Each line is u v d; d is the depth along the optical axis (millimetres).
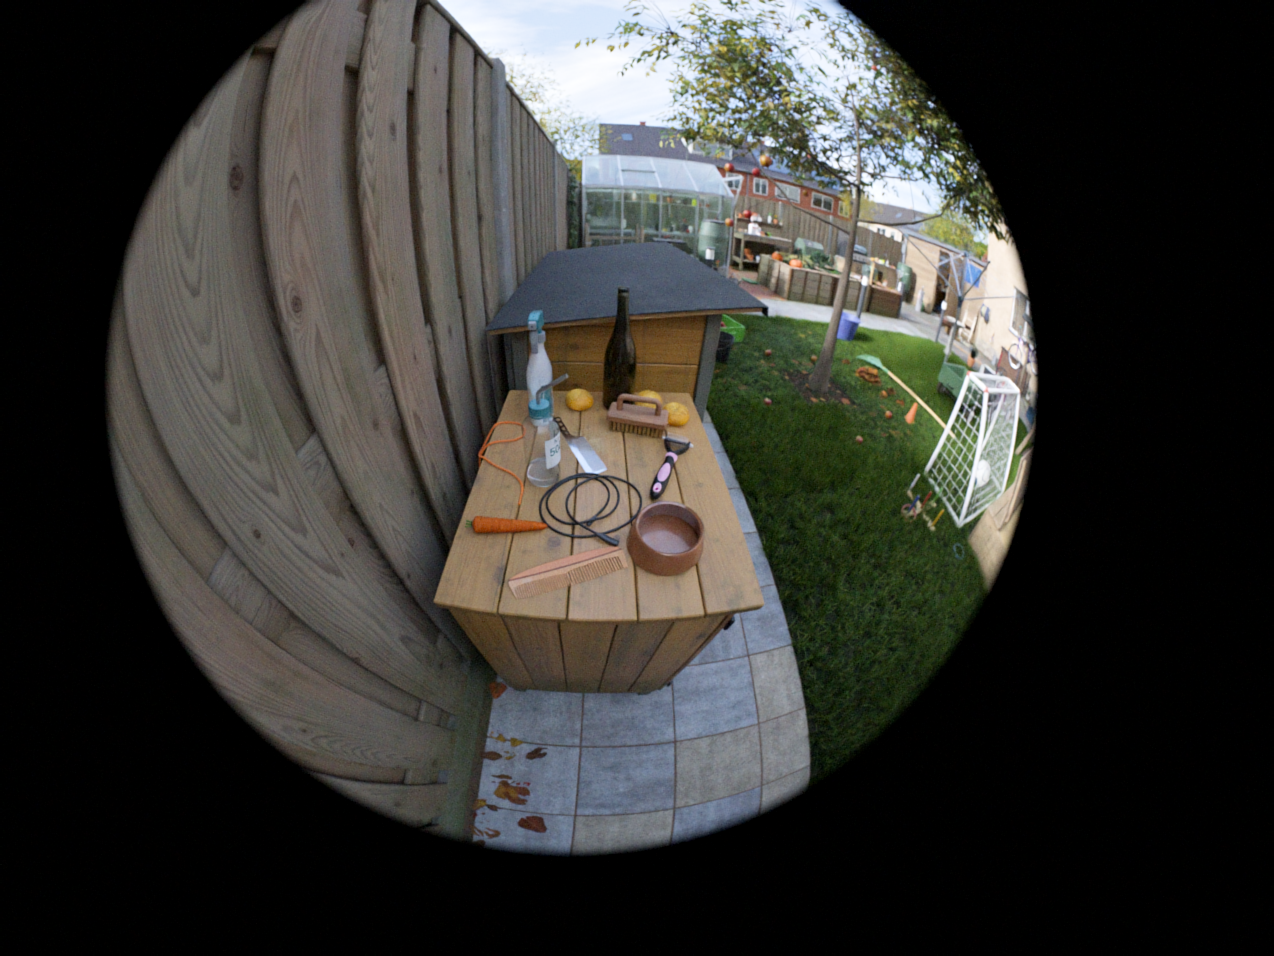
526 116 1351
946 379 2037
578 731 712
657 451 746
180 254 121
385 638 404
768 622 988
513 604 443
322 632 271
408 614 544
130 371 88
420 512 597
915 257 6205
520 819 371
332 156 291
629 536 529
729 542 522
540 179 1903
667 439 750
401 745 319
